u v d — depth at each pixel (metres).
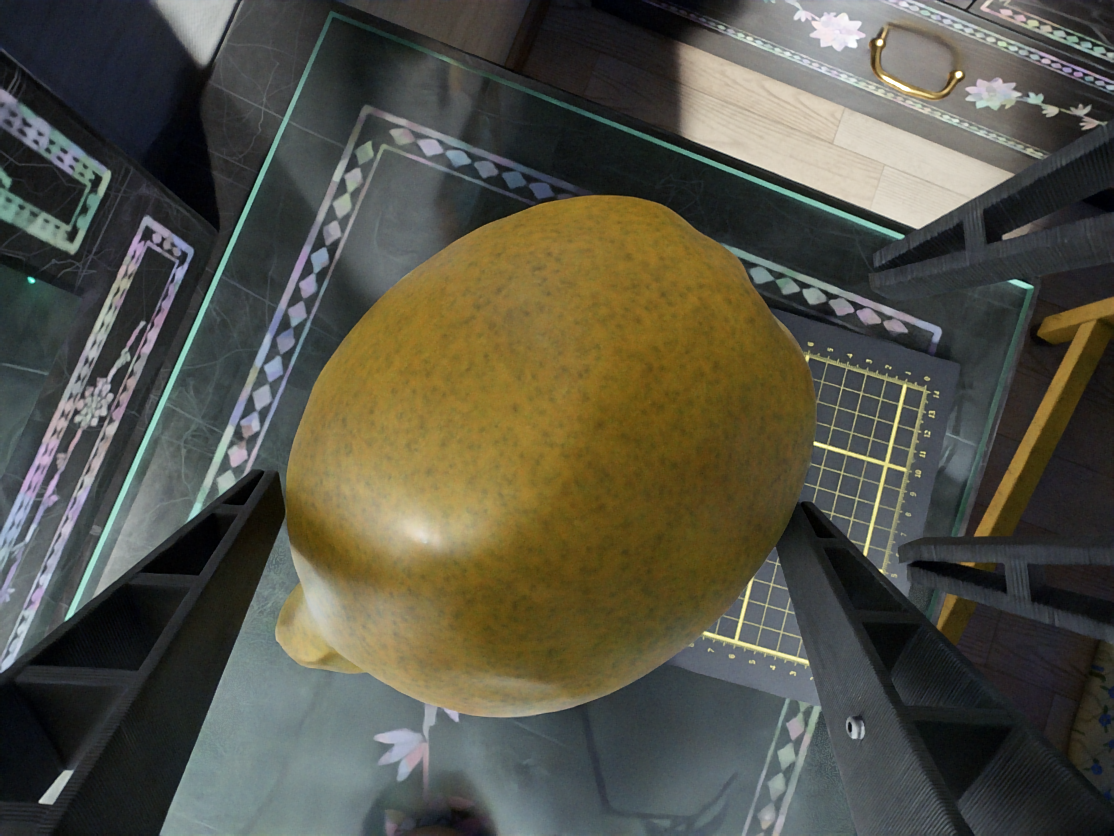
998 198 0.075
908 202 1.117
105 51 0.299
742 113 1.112
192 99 0.367
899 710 0.082
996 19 0.820
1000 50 0.859
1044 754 0.079
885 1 0.851
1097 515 1.094
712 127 1.107
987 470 1.089
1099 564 0.068
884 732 0.084
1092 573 1.085
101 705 0.080
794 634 0.337
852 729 0.089
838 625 0.098
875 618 0.096
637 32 1.112
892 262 0.084
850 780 0.091
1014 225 0.083
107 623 0.089
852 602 0.109
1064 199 0.080
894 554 0.343
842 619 0.097
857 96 1.087
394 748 0.328
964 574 0.080
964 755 0.086
